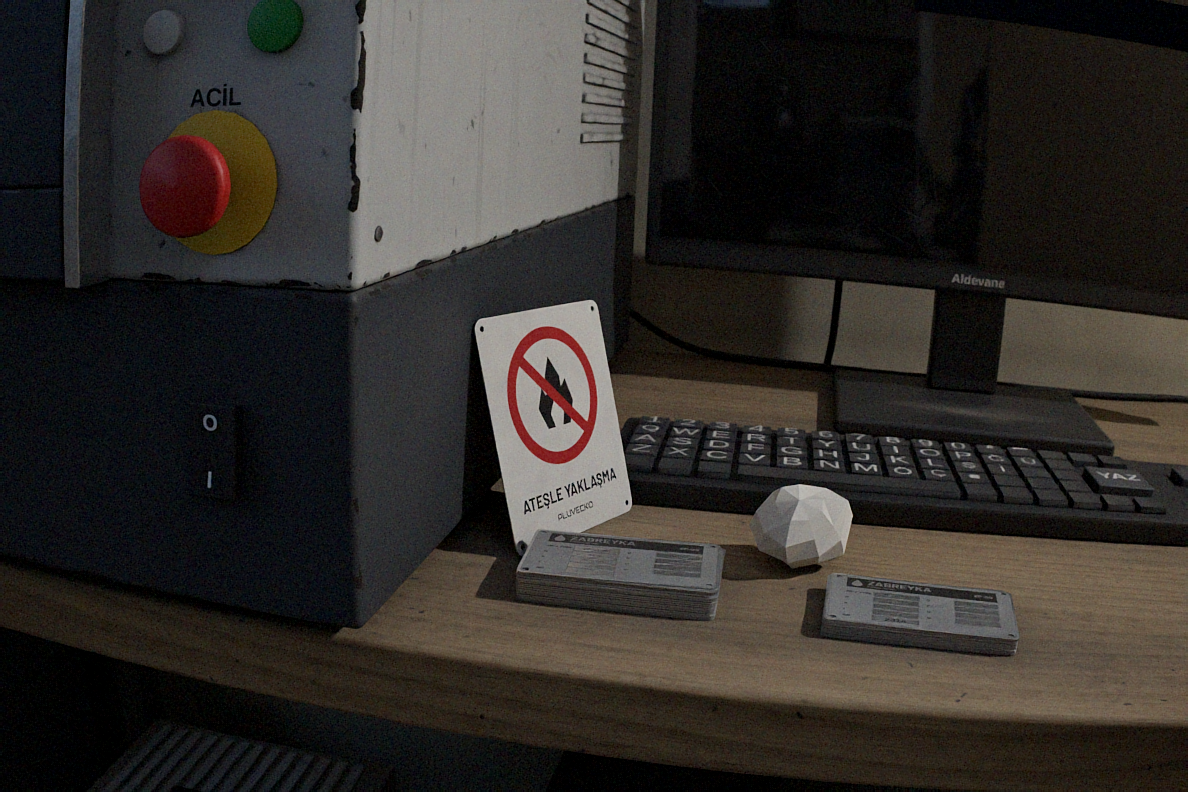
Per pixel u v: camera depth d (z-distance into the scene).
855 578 0.514
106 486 0.438
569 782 0.789
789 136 0.836
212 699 1.360
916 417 0.795
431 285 0.472
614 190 0.871
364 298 0.401
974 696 0.416
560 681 0.436
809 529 0.525
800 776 0.425
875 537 0.592
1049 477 0.645
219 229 0.396
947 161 0.814
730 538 0.585
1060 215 0.803
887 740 0.413
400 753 1.314
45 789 1.166
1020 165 0.801
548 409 0.573
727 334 1.103
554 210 0.679
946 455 0.693
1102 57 0.763
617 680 0.432
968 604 0.485
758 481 0.626
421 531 0.490
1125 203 0.788
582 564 0.506
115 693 1.401
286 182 0.387
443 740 1.295
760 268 0.869
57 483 0.444
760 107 0.835
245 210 0.392
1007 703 0.409
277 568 0.428
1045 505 0.599
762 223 0.858
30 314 0.427
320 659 0.458
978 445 0.703
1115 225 0.794
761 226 0.858
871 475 0.637
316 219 0.388
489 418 0.582
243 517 0.426
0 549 0.463
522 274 0.620
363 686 0.457
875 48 0.804
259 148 0.385
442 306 0.489
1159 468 0.680
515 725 0.445
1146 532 0.580
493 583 0.516
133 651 0.482
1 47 0.378
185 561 0.438
